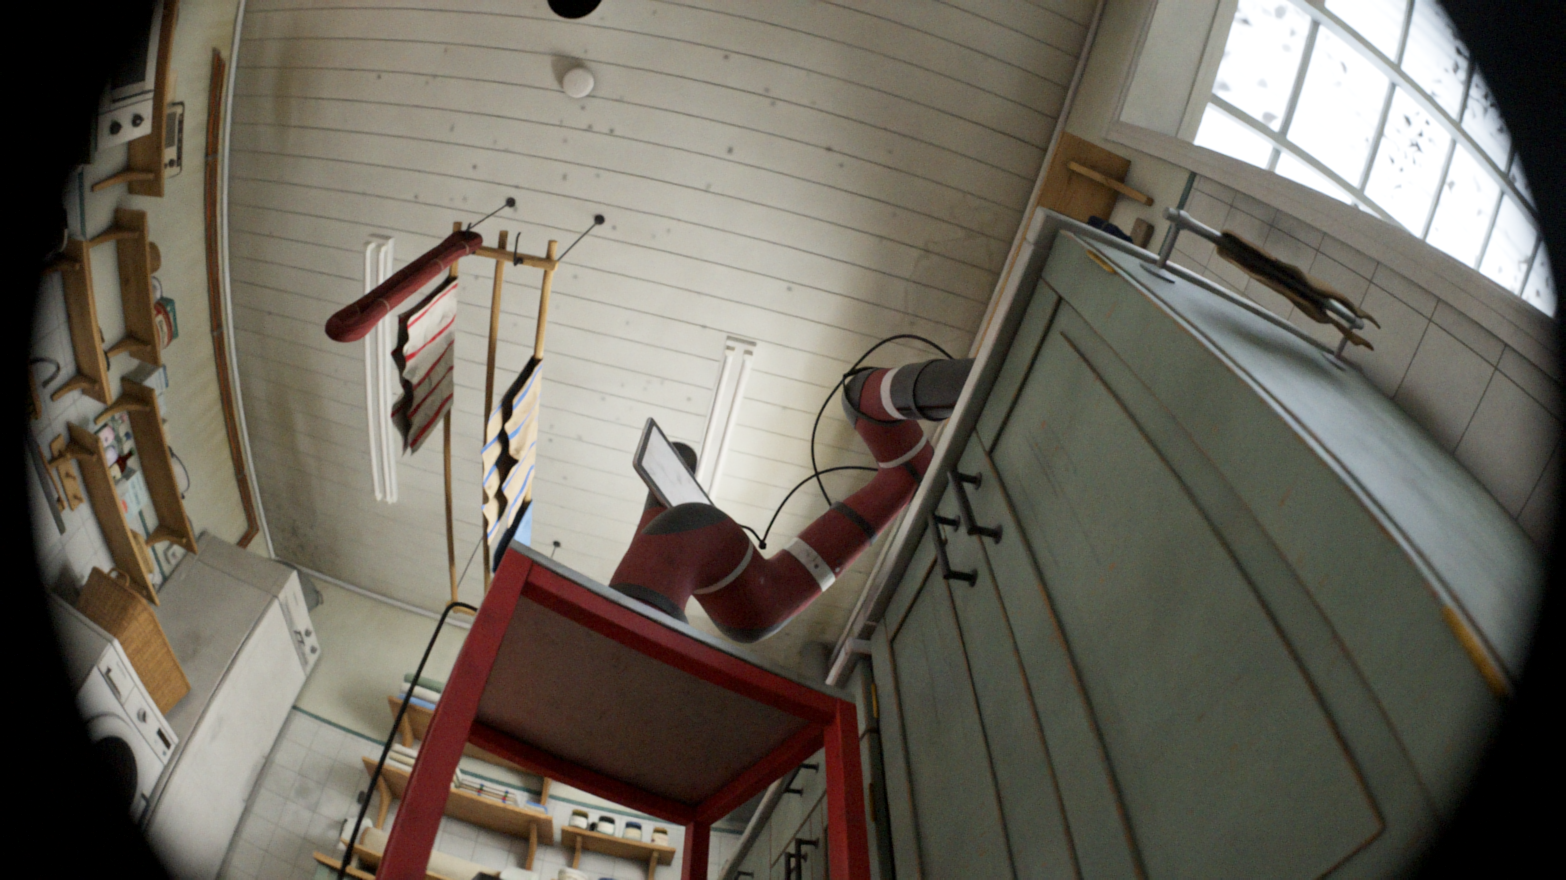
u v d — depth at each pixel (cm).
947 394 99.5
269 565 235.9
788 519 287.0
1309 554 29.0
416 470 273.5
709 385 254.8
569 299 236.1
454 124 200.5
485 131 202.9
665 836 245.8
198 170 178.0
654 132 206.9
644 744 86.1
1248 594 33.3
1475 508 37.5
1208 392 41.0
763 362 250.3
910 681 81.2
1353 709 23.2
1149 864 33.1
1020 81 197.8
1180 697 36.4
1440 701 17.5
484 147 206.0
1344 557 26.4
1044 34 188.8
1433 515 29.0
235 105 183.2
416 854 37.5
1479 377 54.7
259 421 259.2
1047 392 65.5
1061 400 62.4
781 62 196.2
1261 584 32.9
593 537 291.8
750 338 245.5
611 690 79.7
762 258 230.3
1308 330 91.7
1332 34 169.9
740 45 192.8
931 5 185.6
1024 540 63.4
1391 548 23.3
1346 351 82.2
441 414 191.2
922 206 221.1
